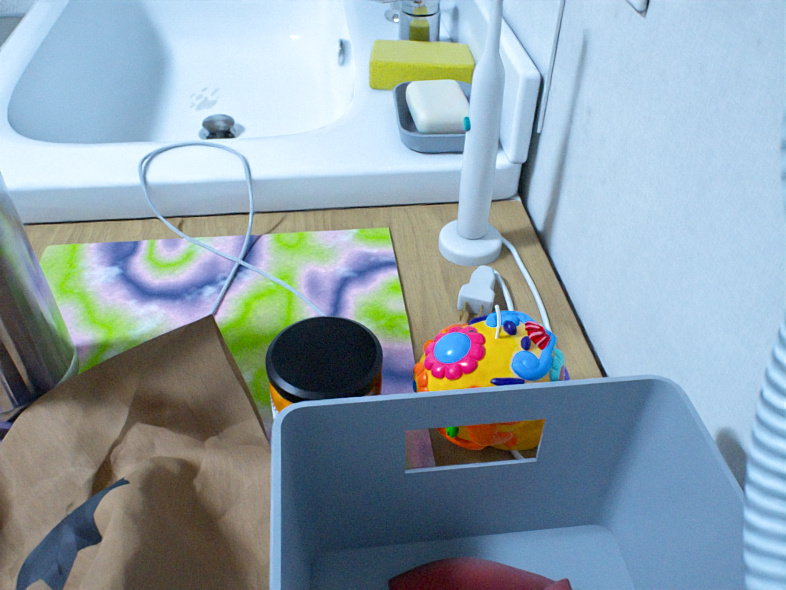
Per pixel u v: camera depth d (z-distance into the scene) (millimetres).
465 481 361
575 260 555
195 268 568
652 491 351
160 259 576
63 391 426
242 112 1029
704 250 370
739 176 336
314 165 623
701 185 369
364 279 562
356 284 557
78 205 606
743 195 333
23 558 381
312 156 635
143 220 623
